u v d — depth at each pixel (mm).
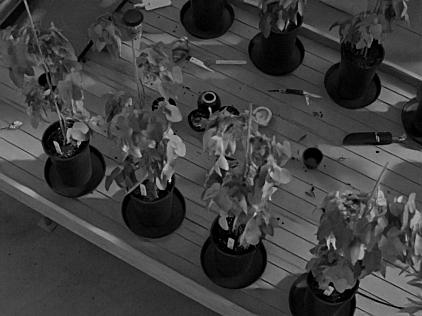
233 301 2339
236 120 1758
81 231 2483
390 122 2680
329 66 2805
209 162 2592
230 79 2771
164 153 2113
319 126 2669
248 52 2796
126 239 2445
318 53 2836
